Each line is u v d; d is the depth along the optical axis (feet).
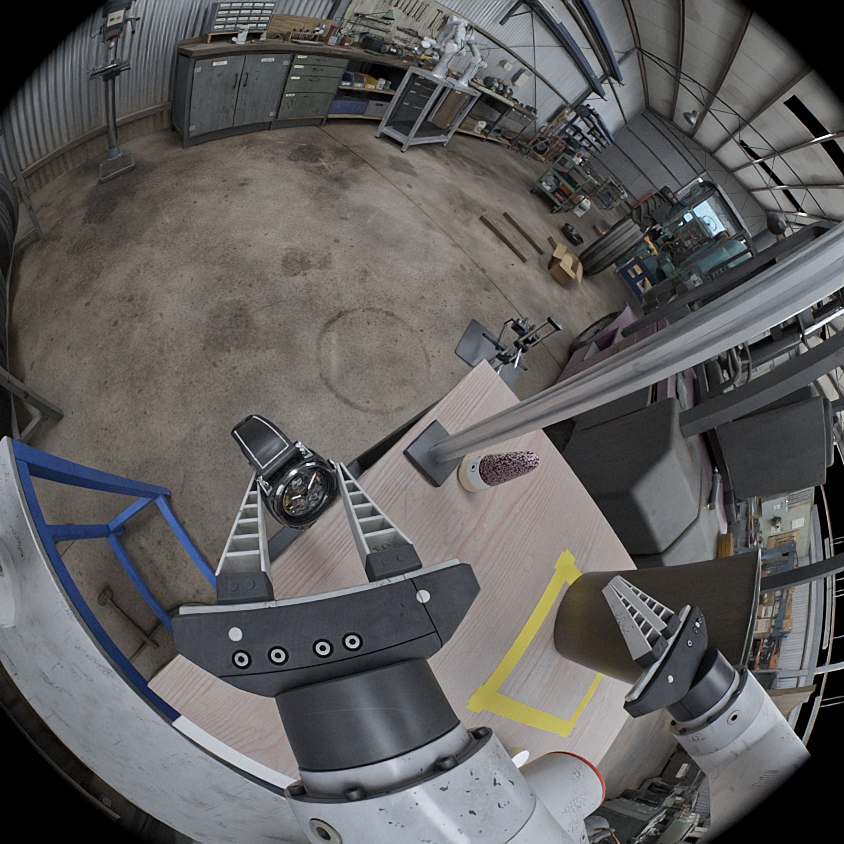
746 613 0.385
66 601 0.381
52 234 1.873
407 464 1.108
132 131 2.829
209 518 2.851
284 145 5.445
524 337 4.604
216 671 0.189
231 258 3.961
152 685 0.383
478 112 12.236
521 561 1.196
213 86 2.787
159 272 3.255
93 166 2.393
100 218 2.635
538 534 1.287
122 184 2.948
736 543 13.100
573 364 5.808
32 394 1.318
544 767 0.294
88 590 1.559
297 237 4.699
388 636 0.292
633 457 2.131
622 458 2.248
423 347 5.161
